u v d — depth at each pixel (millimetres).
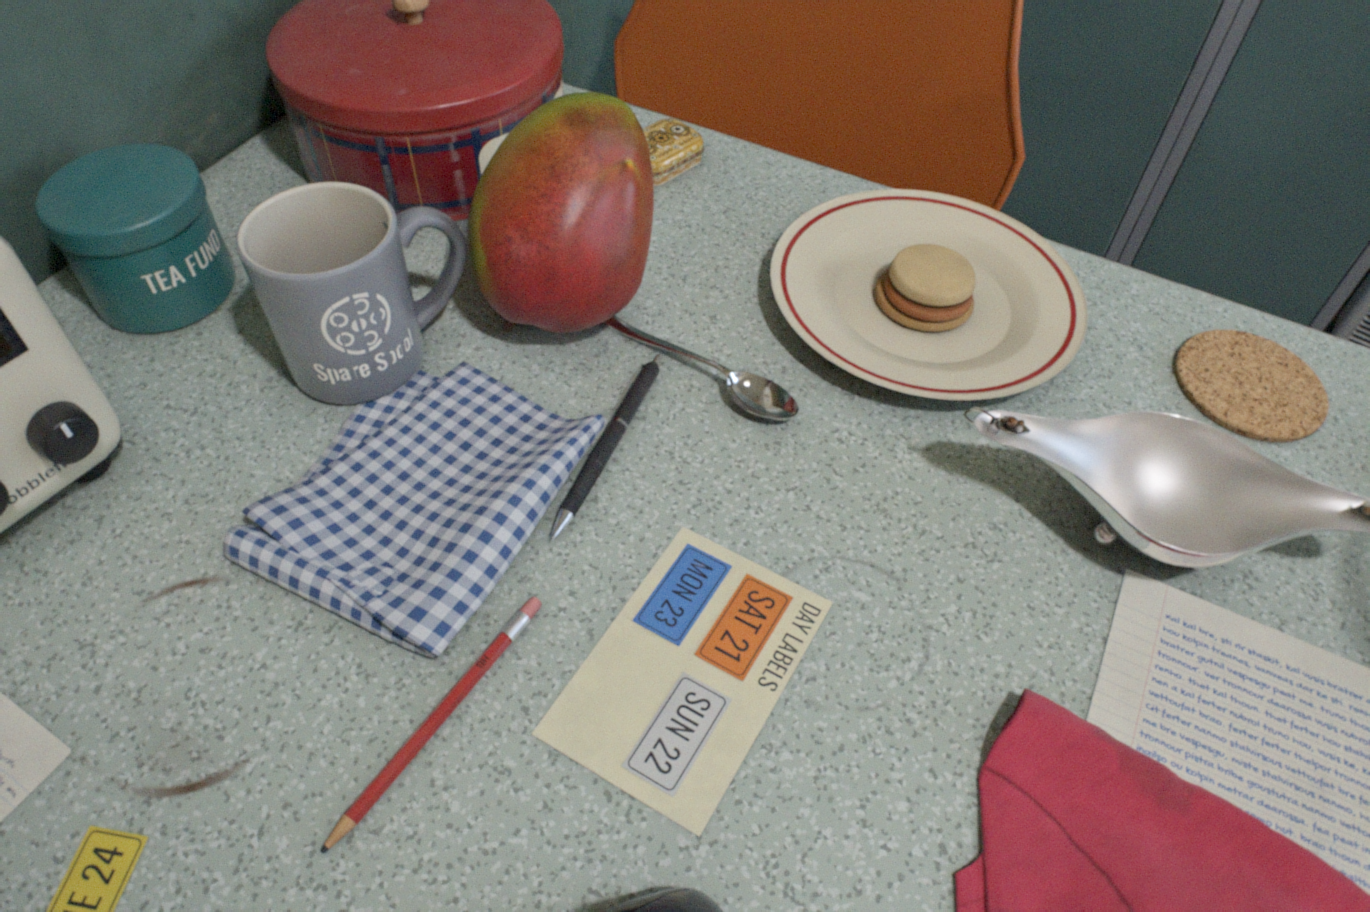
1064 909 365
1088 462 488
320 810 387
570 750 407
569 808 392
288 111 607
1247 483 478
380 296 481
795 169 687
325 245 525
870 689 431
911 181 936
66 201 509
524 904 367
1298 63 1186
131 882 365
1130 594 468
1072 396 554
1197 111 1285
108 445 472
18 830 375
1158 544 438
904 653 443
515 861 378
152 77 601
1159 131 1328
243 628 438
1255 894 363
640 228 515
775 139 980
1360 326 1583
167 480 489
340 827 376
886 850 386
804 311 565
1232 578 477
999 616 458
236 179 655
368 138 578
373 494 484
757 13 903
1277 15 1160
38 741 398
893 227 628
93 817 380
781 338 575
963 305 568
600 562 469
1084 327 563
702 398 541
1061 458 478
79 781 389
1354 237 1299
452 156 594
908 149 919
